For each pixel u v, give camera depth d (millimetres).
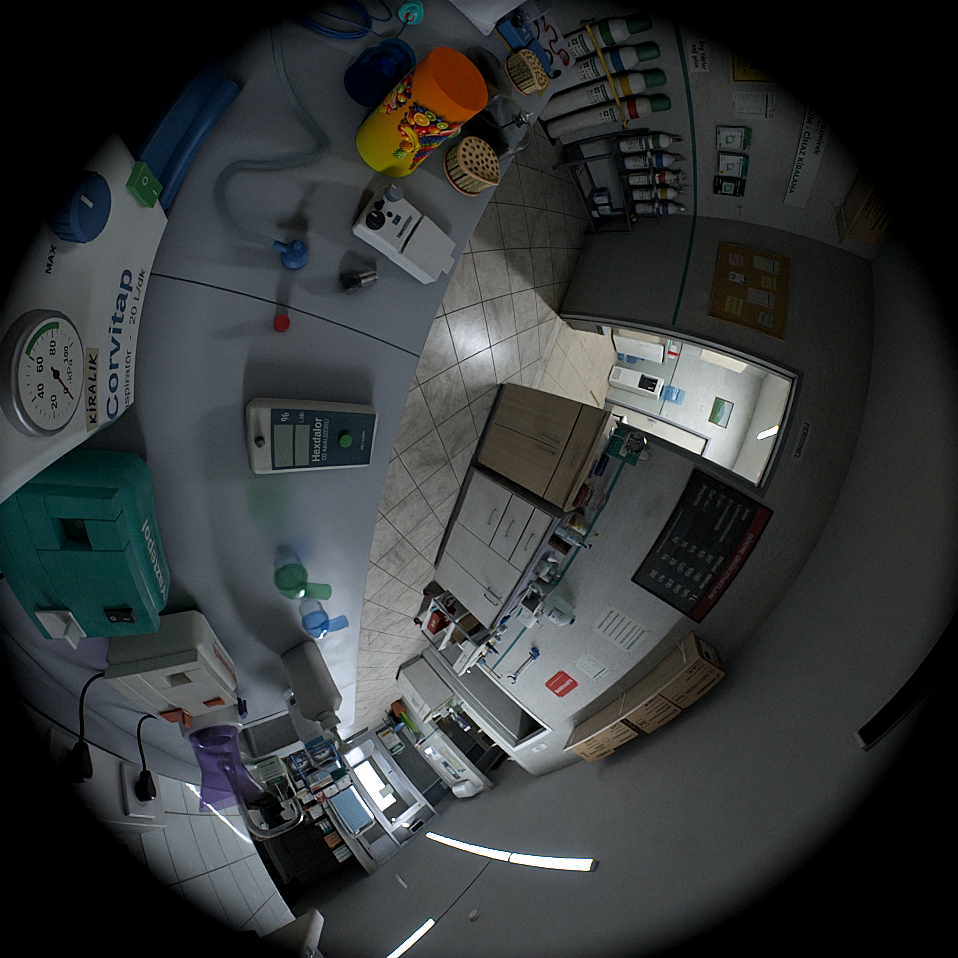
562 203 1139
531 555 1516
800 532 706
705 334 1072
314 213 116
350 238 154
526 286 1406
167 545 137
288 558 271
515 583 1591
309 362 198
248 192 66
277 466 195
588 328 1911
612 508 1607
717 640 1003
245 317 131
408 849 1358
